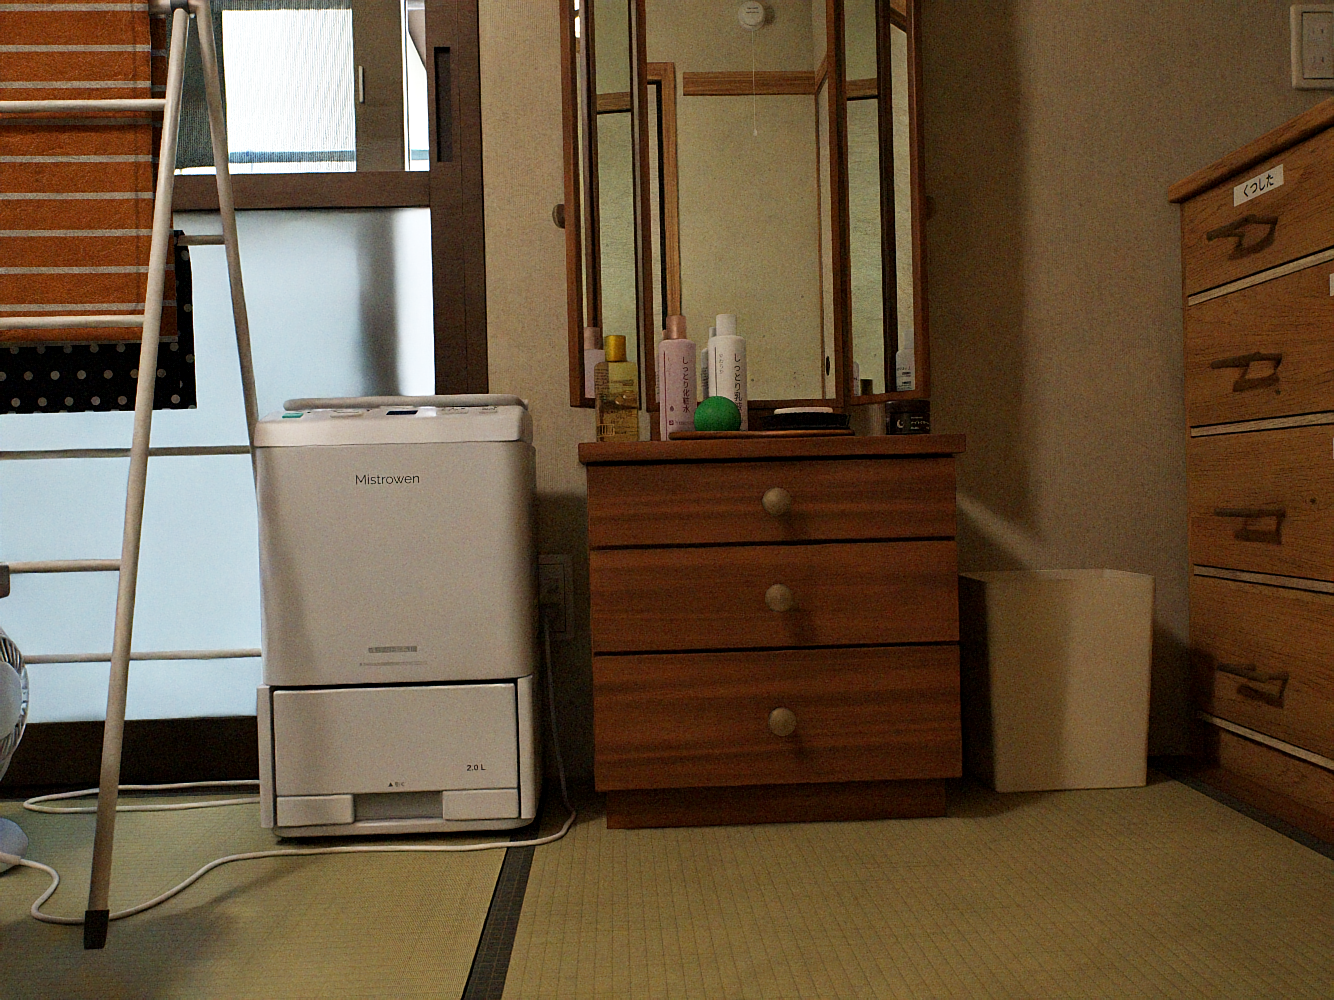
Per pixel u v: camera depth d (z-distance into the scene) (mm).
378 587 1314
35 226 1257
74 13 1254
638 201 1616
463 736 1321
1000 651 1465
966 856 1229
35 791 1598
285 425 1317
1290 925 1015
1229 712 1522
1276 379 1394
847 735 1333
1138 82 1643
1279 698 1405
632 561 1321
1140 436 1648
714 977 940
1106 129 1642
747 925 1051
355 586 1313
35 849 1339
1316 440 1317
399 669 1316
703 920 1066
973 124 1634
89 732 1616
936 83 1631
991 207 1636
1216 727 1584
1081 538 1647
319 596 1311
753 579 1327
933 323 1634
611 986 928
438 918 1088
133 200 1261
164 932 1069
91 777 1617
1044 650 1467
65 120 1257
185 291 1384
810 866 1210
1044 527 1644
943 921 1048
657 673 1323
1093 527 1647
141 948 1032
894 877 1169
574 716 1620
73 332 1261
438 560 1317
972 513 1640
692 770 1326
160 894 1174
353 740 1316
